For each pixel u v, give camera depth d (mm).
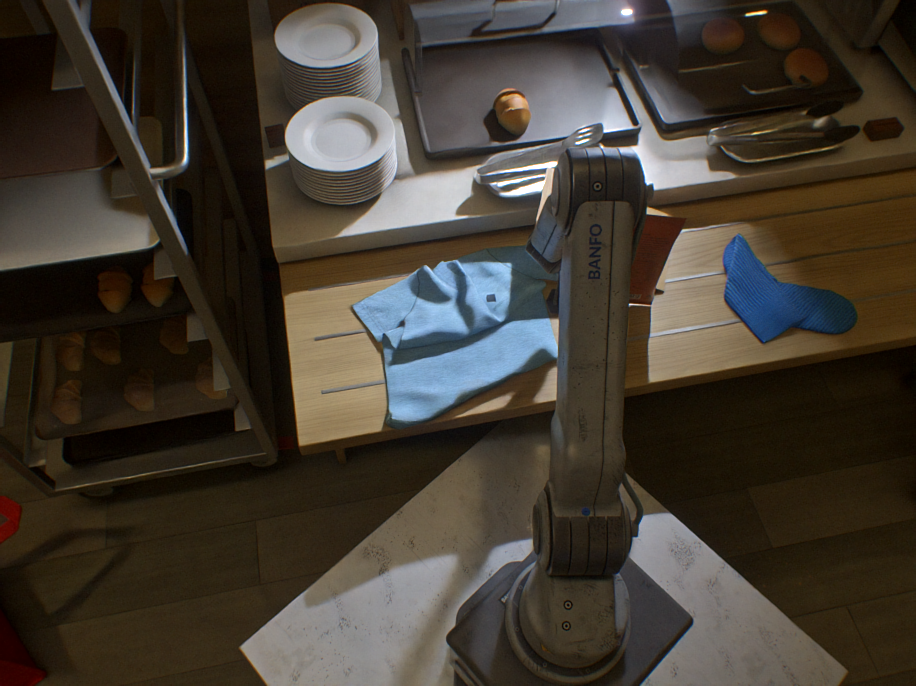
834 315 1108
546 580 680
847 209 1225
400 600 988
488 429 1896
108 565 1706
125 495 1794
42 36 1131
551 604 672
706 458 1860
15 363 1985
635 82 1310
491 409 1025
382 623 972
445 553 1021
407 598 989
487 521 1046
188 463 1665
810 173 1218
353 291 1128
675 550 1027
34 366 1624
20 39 1128
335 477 1824
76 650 1610
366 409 1023
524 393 1038
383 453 1858
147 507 1779
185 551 1725
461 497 1064
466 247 1175
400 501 1793
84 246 1153
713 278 1147
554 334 1090
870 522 1777
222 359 1339
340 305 1114
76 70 825
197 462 1667
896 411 1934
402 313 1101
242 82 1609
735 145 1227
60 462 1663
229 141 1732
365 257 1162
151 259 1360
